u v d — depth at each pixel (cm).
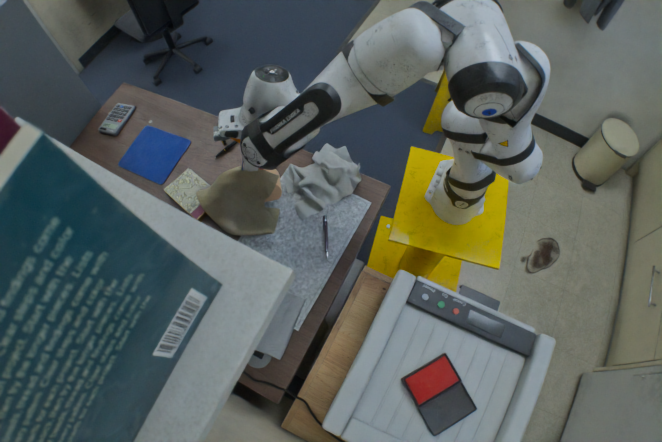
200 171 114.9
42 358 14.8
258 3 265.7
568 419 134.0
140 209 36.4
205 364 29.8
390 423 68.3
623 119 163.2
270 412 97.8
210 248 34.3
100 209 15.7
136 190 37.4
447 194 96.4
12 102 95.7
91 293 17.1
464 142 76.7
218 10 265.5
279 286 32.5
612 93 155.3
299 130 59.0
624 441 92.3
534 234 176.8
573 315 158.3
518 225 179.4
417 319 77.0
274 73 68.1
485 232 103.2
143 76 238.6
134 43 256.9
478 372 71.5
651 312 121.0
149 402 27.5
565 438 128.1
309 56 235.1
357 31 244.3
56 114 115.3
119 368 21.7
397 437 64.8
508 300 164.0
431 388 69.5
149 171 115.7
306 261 100.7
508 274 169.2
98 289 17.5
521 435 62.1
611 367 132.6
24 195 11.4
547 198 184.8
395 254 175.3
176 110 126.6
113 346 20.4
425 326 76.3
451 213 101.2
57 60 105.5
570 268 168.1
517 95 43.7
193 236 34.8
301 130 58.9
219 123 77.7
